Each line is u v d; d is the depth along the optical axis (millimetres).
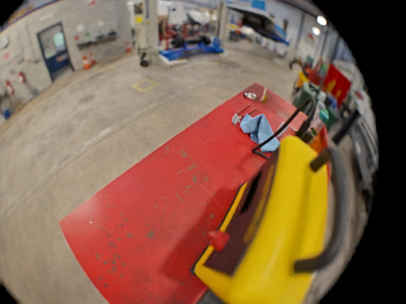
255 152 489
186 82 2703
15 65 1895
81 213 370
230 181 437
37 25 1596
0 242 685
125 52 4641
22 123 2228
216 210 383
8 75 1863
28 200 1189
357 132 1224
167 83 2667
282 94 2801
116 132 1841
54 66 3872
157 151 511
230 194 410
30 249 828
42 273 701
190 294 241
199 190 422
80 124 1982
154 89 2515
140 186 431
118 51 4511
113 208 387
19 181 1333
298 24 6094
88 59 3909
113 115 2067
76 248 302
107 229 348
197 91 2475
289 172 153
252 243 124
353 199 916
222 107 677
